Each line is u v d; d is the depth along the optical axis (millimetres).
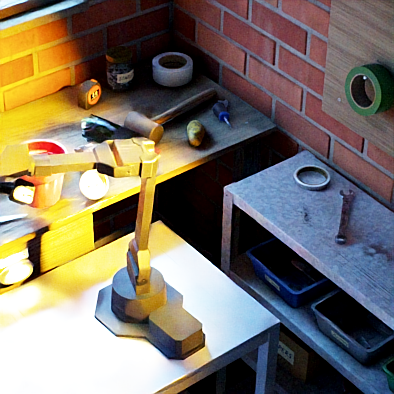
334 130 2745
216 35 3021
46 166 2200
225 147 2821
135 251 2414
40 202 2586
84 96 2929
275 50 2829
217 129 2887
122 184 2687
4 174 2176
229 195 2711
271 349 2547
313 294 2732
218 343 2450
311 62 2726
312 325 2684
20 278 2575
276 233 2605
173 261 2674
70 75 3052
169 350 2417
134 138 2300
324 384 2862
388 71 2453
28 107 2963
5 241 2504
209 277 2629
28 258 2598
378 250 2527
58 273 2632
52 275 2625
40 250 2610
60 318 2506
